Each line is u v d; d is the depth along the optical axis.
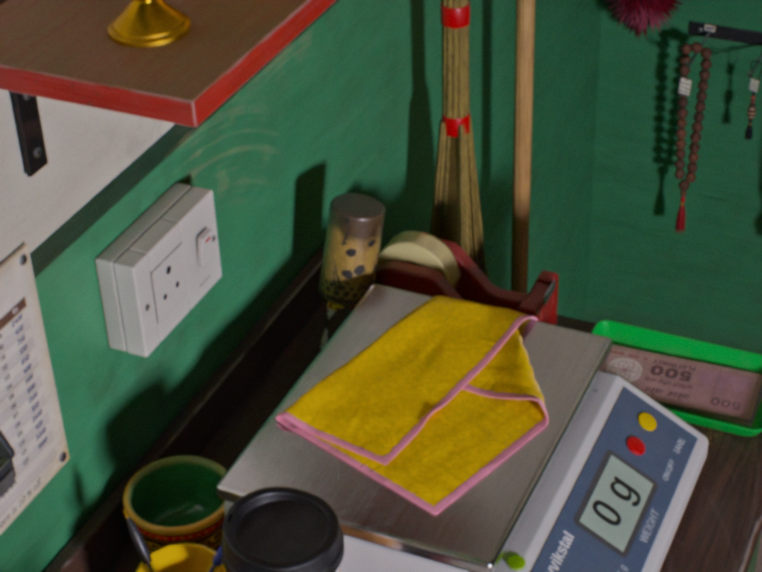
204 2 0.986
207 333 1.381
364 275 1.434
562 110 2.313
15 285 1.078
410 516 1.153
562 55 2.250
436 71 1.779
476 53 1.895
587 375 1.286
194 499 1.297
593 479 1.235
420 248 1.464
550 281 1.460
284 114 1.431
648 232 2.590
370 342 1.333
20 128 1.041
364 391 1.274
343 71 1.535
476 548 1.123
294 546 1.075
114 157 1.173
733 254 2.544
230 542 1.067
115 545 1.272
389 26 1.620
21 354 1.103
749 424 1.390
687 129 2.452
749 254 2.531
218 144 1.324
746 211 2.489
